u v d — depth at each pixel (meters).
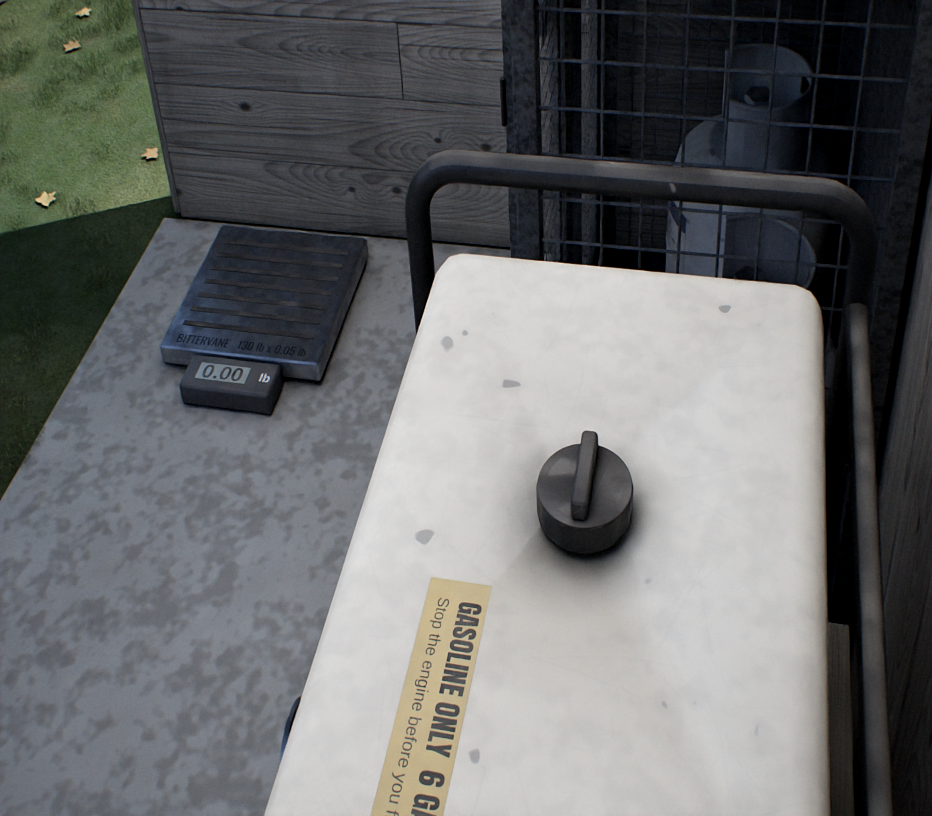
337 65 2.542
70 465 2.321
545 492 0.940
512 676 0.868
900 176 1.363
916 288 1.412
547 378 1.074
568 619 0.898
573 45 1.824
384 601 0.920
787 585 0.906
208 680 1.971
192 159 2.752
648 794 0.800
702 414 1.031
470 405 1.057
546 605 0.908
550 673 0.868
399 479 1.004
